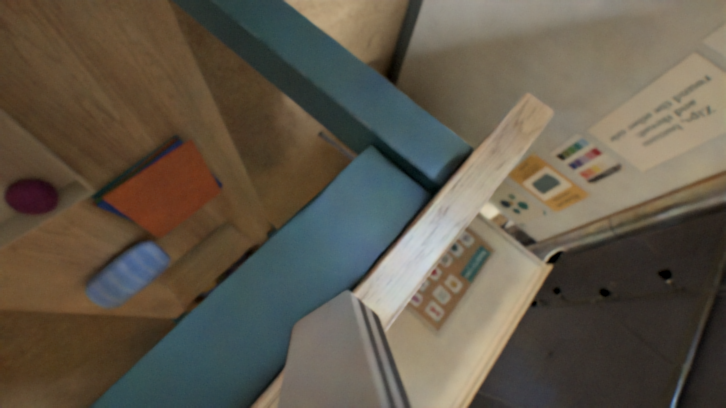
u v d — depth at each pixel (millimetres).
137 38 545
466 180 261
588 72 1431
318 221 304
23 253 659
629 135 1500
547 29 1418
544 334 6020
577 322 5494
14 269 668
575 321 5556
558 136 1749
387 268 226
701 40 1125
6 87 453
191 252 1219
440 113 2216
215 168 981
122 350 1987
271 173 1916
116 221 805
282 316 271
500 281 3584
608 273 5763
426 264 232
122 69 561
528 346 6163
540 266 3708
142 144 705
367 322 77
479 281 3549
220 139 904
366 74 348
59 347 1441
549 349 5587
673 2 1105
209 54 995
